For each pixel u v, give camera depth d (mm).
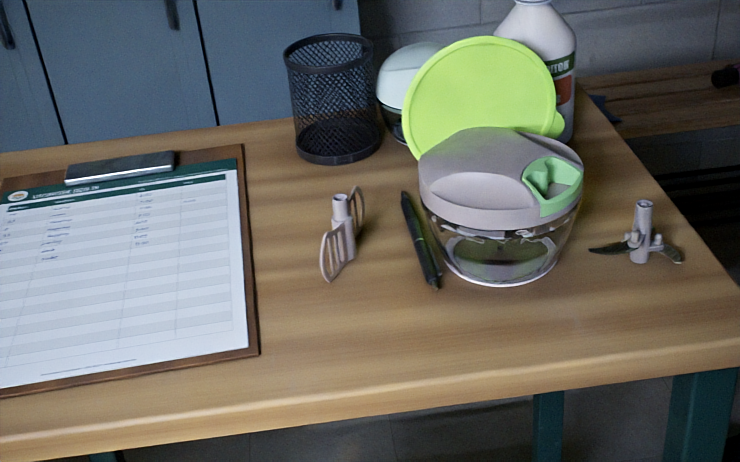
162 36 1634
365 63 778
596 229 685
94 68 1653
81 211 773
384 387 558
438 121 730
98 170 820
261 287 660
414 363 573
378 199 753
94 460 1076
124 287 669
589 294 617
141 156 836
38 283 684
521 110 734
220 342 603
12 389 583
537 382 566
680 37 2244
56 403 572
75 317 642
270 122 902
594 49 2239
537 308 609
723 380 600
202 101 1708
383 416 1918
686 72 2210
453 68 709
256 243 712
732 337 567
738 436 1363
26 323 641
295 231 722
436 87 715
